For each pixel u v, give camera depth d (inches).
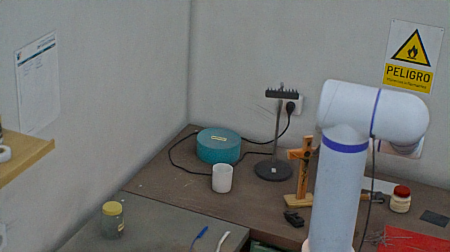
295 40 124.08
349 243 87.88
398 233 111.92
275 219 113.30
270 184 121.75
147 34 116.19
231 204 116.11
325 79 124.86
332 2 118.90
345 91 79.63
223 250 106.00
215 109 135.84
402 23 115.79
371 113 78.41
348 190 83.56
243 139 134.04
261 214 114.23
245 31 127.01
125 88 113.63
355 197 84.63
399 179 125.38
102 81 106.63
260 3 123.82
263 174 123.07
